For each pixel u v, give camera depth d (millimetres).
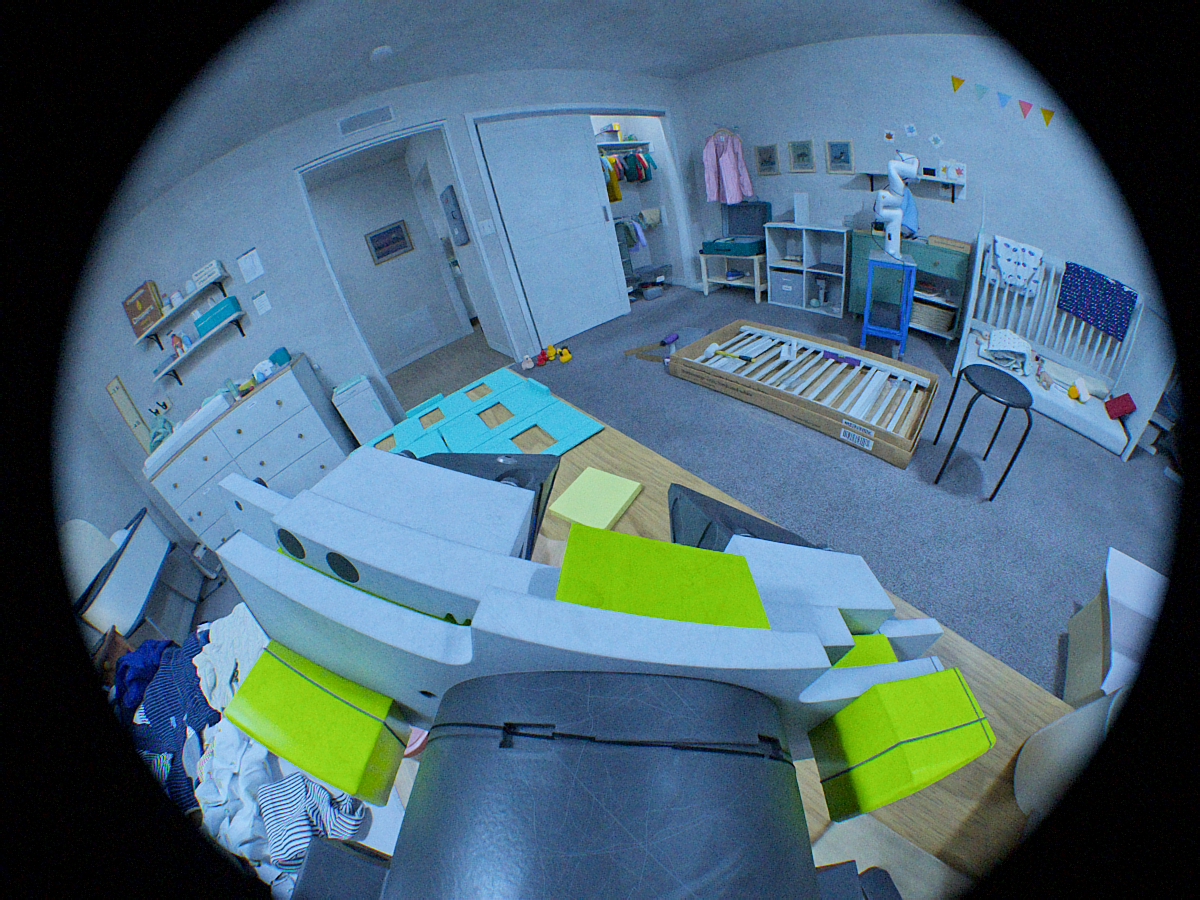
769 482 1322
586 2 938
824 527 1100
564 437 498
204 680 308
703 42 1529
